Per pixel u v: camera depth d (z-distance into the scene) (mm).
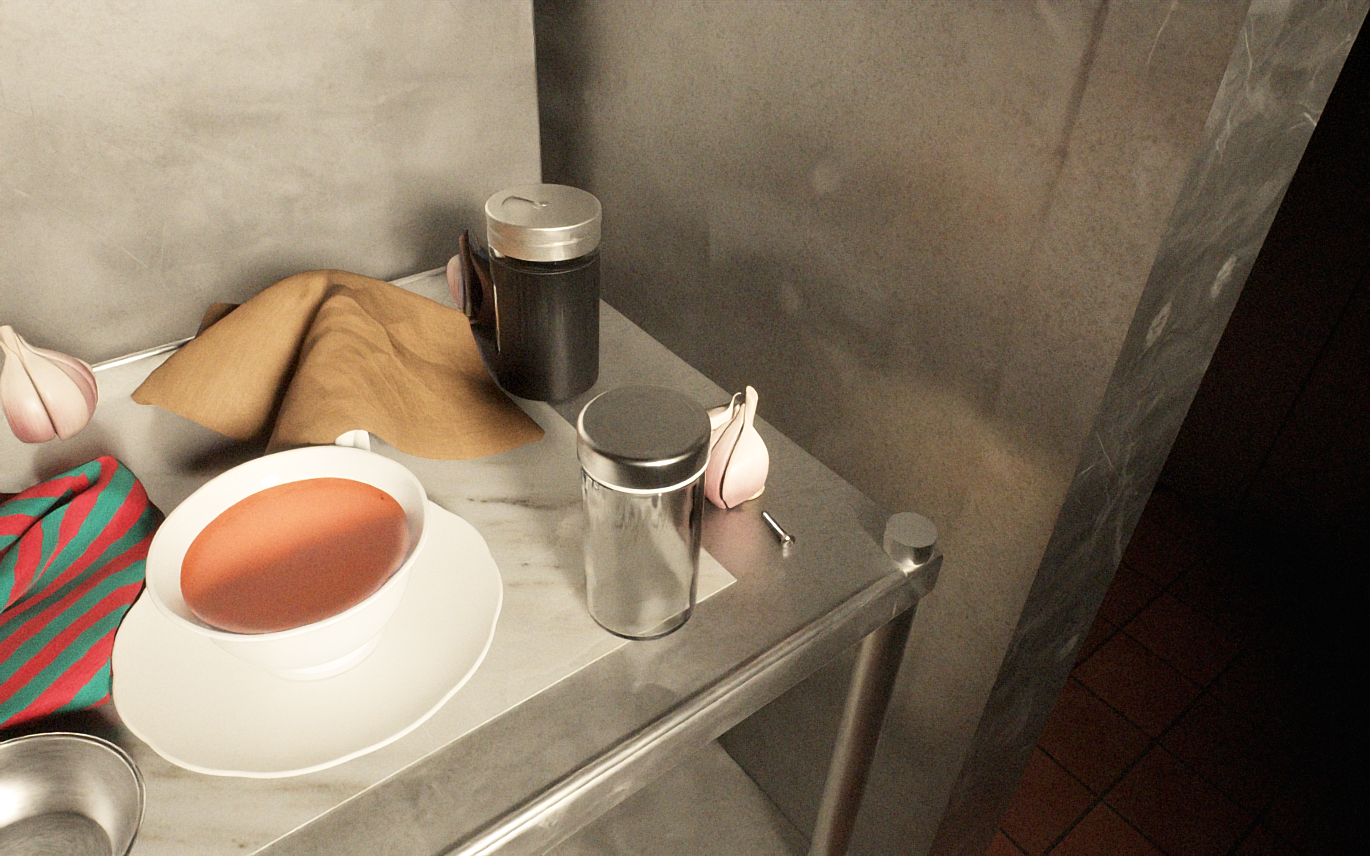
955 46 422
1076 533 499
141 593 383
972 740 579
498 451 478
